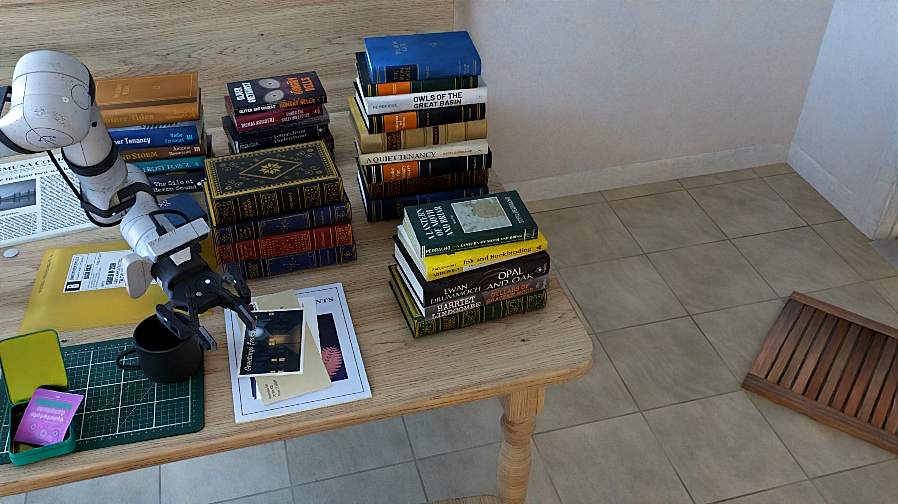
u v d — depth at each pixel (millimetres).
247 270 1471
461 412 2242
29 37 2190
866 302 2599
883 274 2705
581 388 2312
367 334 1386
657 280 2671
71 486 2048
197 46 2321
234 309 1290
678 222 2914
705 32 2788
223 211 1386
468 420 2220
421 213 1357
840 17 2835
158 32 2270
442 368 1328
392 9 2406
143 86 1643
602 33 2687
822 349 2407
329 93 2510
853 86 2827
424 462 2114
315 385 1288
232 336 1373
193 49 2323
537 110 2797
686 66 2850
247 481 2065
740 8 2769
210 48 2334
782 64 2953
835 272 2711
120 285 1433
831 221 2927
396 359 1342
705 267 2724
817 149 3054
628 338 2466
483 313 1390
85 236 1583
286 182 1418
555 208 2972
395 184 1586
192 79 1668
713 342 2456
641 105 2897
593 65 2750
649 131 2974
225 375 1312
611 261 2744
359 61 1534
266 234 1436
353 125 1608
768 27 2843
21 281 1481
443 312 1353
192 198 1651
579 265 2726
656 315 2544
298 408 1256
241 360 1325
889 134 2704
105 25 2222
